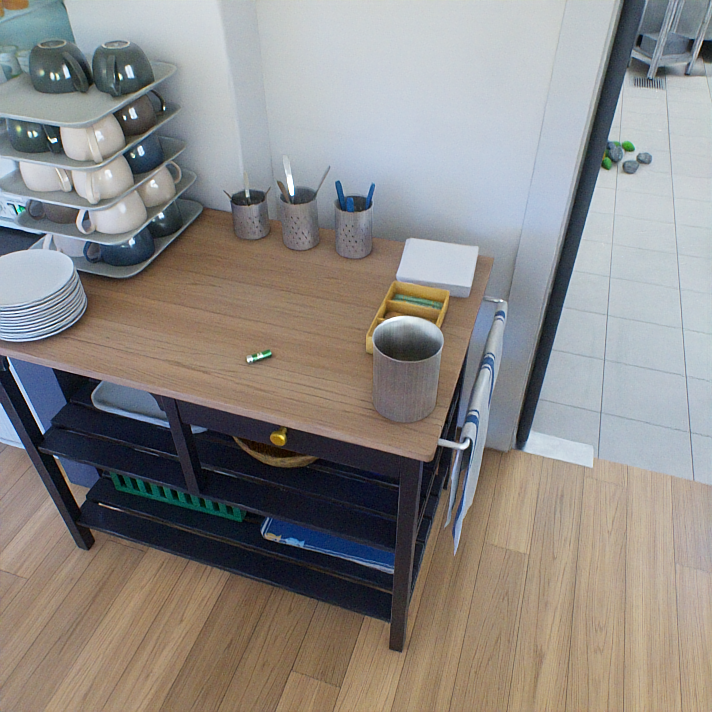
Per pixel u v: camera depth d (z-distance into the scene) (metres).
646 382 2.436
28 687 1.618
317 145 1.678
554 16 1.322
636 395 2.384
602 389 2.408
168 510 1.829
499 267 1.740
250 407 1.158
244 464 1.549
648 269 3.002
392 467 1.196
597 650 1.685
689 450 2.188
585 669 1.649
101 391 1.702
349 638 1.707
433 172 1.624
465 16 1.374
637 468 2.131
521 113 1.465
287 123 1.665
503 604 1.778
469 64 1.432
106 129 1.303
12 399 1.480
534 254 1.669
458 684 1.621
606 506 2.019
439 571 1.851
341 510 1.451
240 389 1.192
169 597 1.793
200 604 1.778
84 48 1.524
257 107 1.609
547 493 2.055
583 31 1.312
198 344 1.288
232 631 1.721
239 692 1.607
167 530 1.781
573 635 1.714
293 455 1.562
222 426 1.285
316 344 1.288
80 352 1.270
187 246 1.561
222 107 1.508
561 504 2.024
